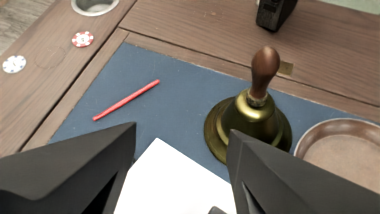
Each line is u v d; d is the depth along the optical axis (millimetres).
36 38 640
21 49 625
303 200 54
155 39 639
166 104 548
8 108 549
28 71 594
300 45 617
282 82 569
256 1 656
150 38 635
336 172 470
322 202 54
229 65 593
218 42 626
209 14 670
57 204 52
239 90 562
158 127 524
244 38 630
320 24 648
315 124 522
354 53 604
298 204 55
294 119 527
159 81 571
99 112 542
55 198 51
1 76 588
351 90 557
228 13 671
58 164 60
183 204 303
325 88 561
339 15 661
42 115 540
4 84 578
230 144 100
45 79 583
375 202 55
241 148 89
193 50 619
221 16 666
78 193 60
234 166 95
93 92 565
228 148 102
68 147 70
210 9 679
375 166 475
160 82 574
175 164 326
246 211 82
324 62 593
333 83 566
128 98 548
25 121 534
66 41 634
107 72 589
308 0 689
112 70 592
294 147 500
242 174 87
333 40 623
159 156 331
